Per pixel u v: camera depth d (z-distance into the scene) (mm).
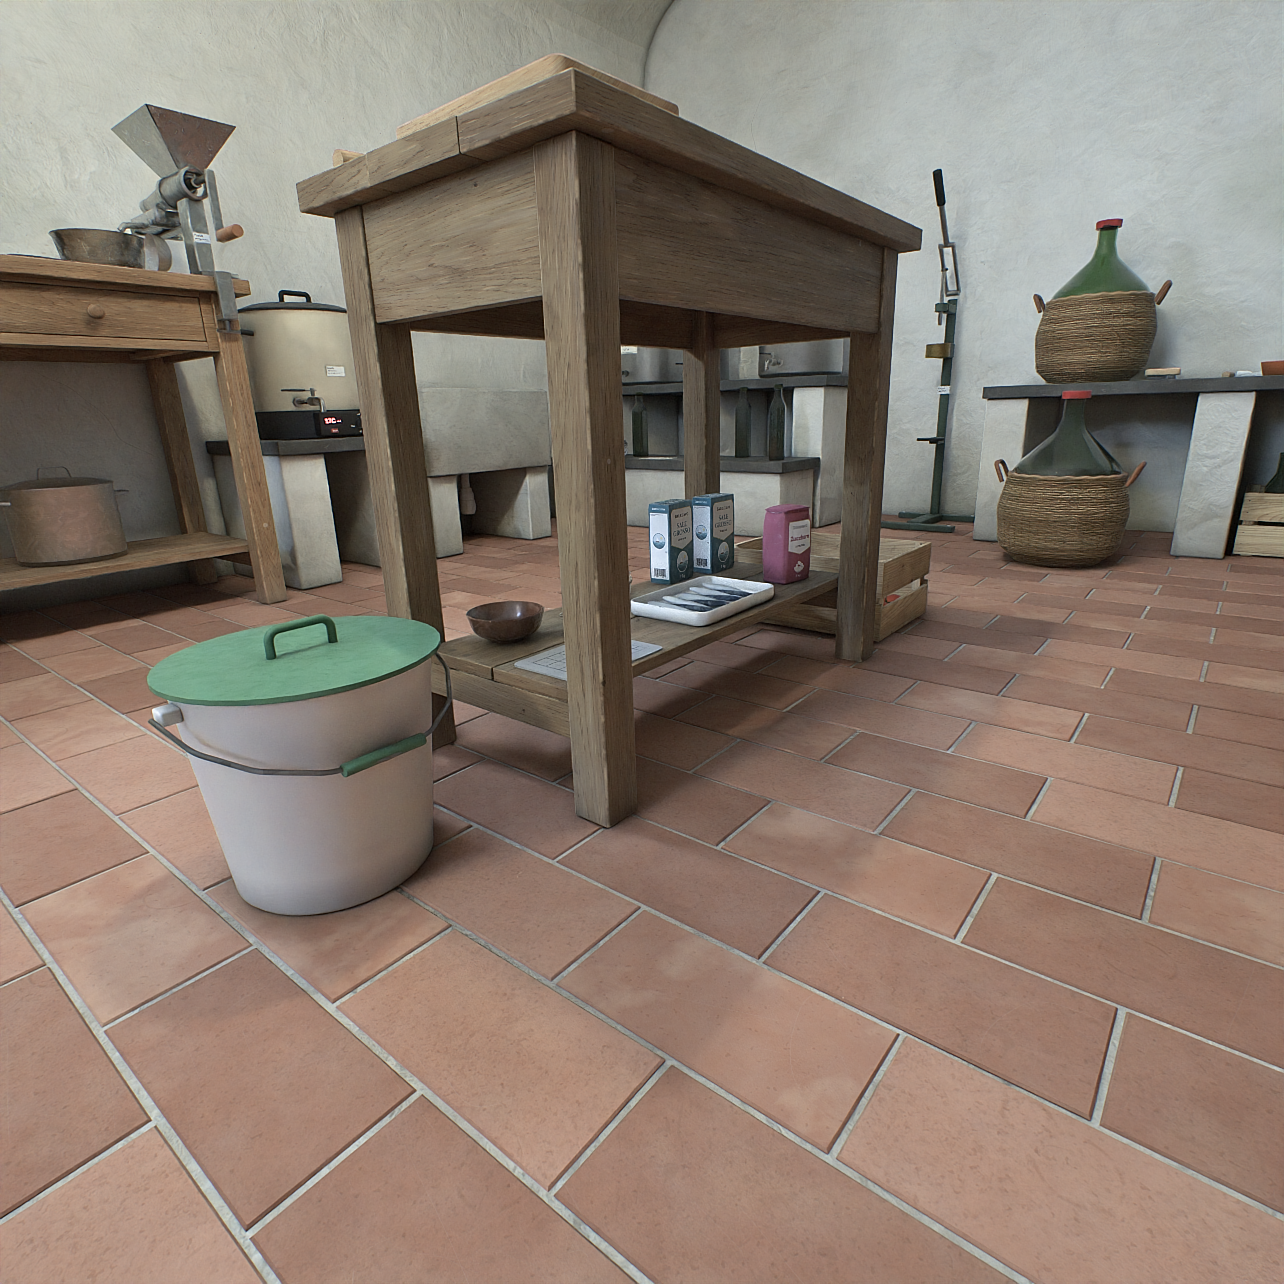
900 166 3123
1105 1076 581
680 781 1059
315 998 684
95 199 2141
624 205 790
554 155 735
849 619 1509
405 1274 459
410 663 765
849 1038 621
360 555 2692
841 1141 537
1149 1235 467
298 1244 478
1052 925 747
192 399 2418
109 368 2233
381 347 999
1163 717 1219
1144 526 2904
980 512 2767
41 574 1791
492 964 717
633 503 3369
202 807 1027
